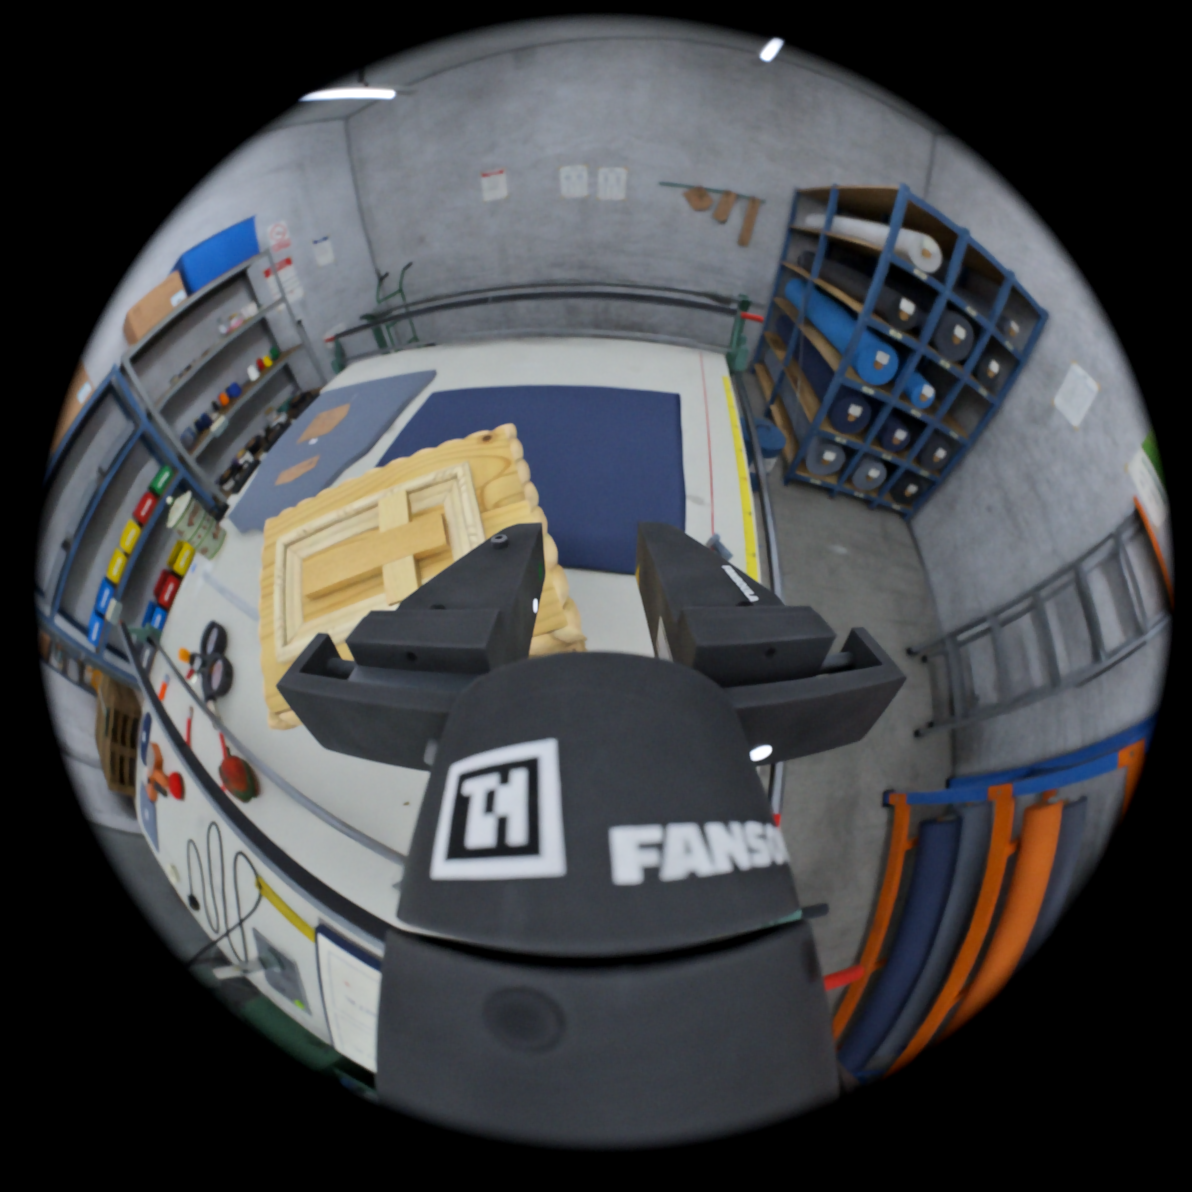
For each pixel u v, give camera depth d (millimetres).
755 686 59
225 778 262
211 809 260
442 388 863
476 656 60
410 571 249
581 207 1506
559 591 274
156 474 644
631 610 511
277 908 199
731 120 593
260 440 1343
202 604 495
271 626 229
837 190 623
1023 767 494
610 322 2447
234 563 559
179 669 396
